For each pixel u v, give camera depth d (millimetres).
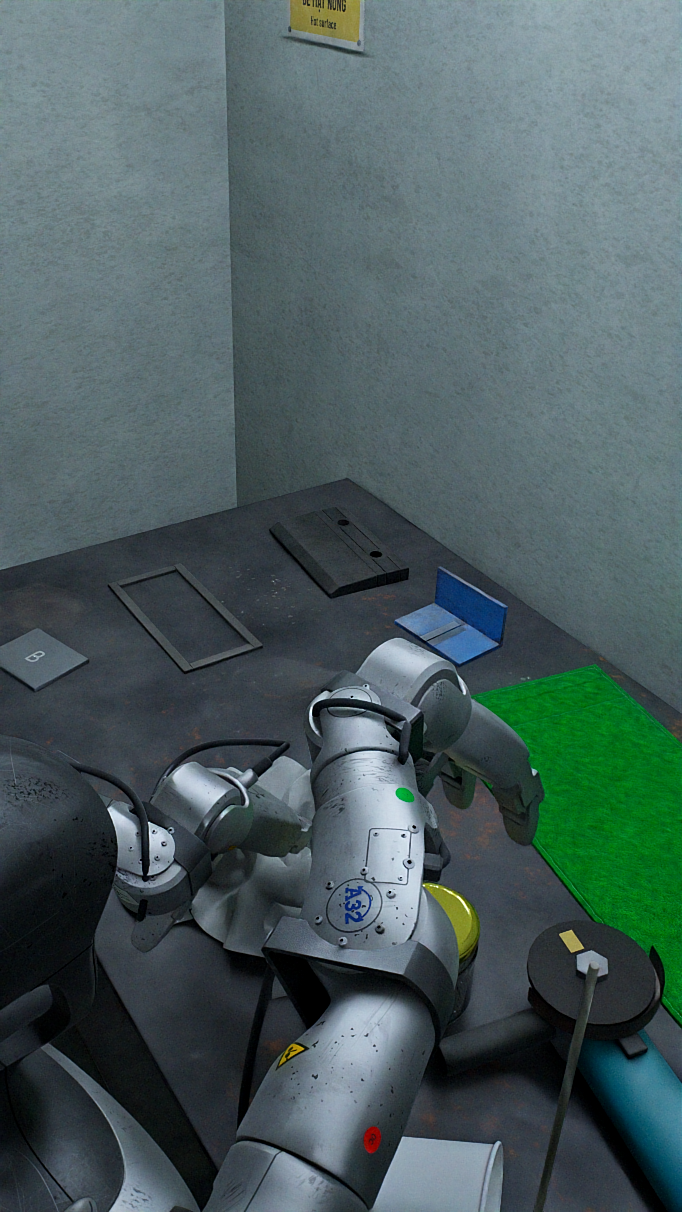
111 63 1710
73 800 418
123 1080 1507
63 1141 476
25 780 411
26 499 1980
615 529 1339
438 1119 852
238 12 1732
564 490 1398
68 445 1976
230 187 1906
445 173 1423
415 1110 858
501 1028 875
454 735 689
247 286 1952
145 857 709
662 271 1173
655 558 1296
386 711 631
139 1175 482
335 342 1758
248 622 1422
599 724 1257
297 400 1913
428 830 581
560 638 1409
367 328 1671
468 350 1482
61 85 1686
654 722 1263
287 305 1853
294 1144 460
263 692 1299
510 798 769
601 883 1055
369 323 1663
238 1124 554
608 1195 806
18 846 389
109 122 1750
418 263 1522
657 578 1303
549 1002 853
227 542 1594
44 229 1774
